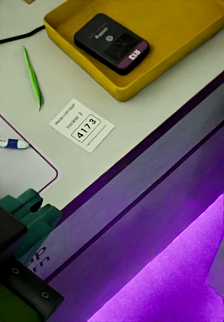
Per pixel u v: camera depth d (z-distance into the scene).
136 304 1.728
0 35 1.009
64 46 0.963
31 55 0.989
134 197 1.180
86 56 0.980
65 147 0.911
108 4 1.029
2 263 0.280
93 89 0.956
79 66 0.976
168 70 0.969
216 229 1.824
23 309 0.269
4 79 0.969
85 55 0.981
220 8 1.020
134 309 1.722
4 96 0.954
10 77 0.970
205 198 1.642
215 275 1.552
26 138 0.919
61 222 0.896
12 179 0.889
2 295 0.269
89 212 1.053
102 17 0.993
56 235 1.010
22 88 0.960
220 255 1.433
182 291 1.742
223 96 1.161
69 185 0.883
